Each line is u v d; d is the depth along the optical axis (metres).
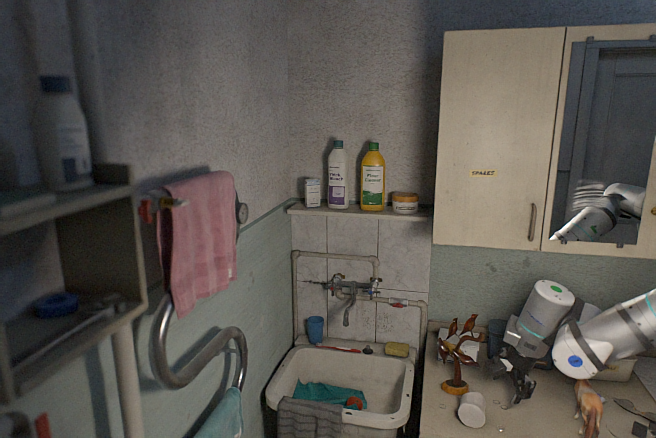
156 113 0.947
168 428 1.057
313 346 1.860
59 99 0.580
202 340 1.191
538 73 1.178
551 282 1.187
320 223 1.821
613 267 1.605
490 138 1.244
